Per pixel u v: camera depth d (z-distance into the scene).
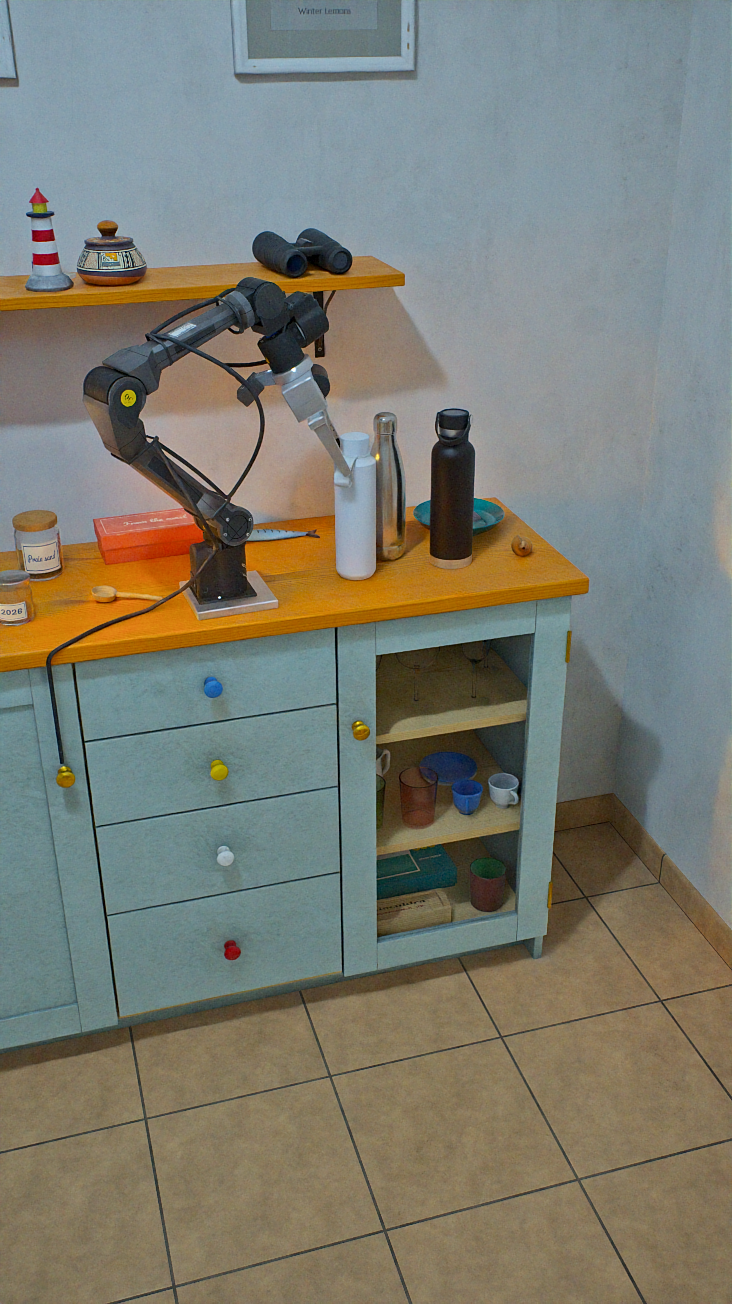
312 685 2.033
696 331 2.274
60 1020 2.186
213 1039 2.296
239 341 2.175
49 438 2.154
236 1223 1.944
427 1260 1.884
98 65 1.926
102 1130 2.110
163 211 2.045
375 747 2.123
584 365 2.385
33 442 2.150
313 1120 2.124
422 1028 2.316
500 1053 2.259
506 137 2.153
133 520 2.177
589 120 2.181
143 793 2.031
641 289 2.350
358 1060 2.246
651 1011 2.352
